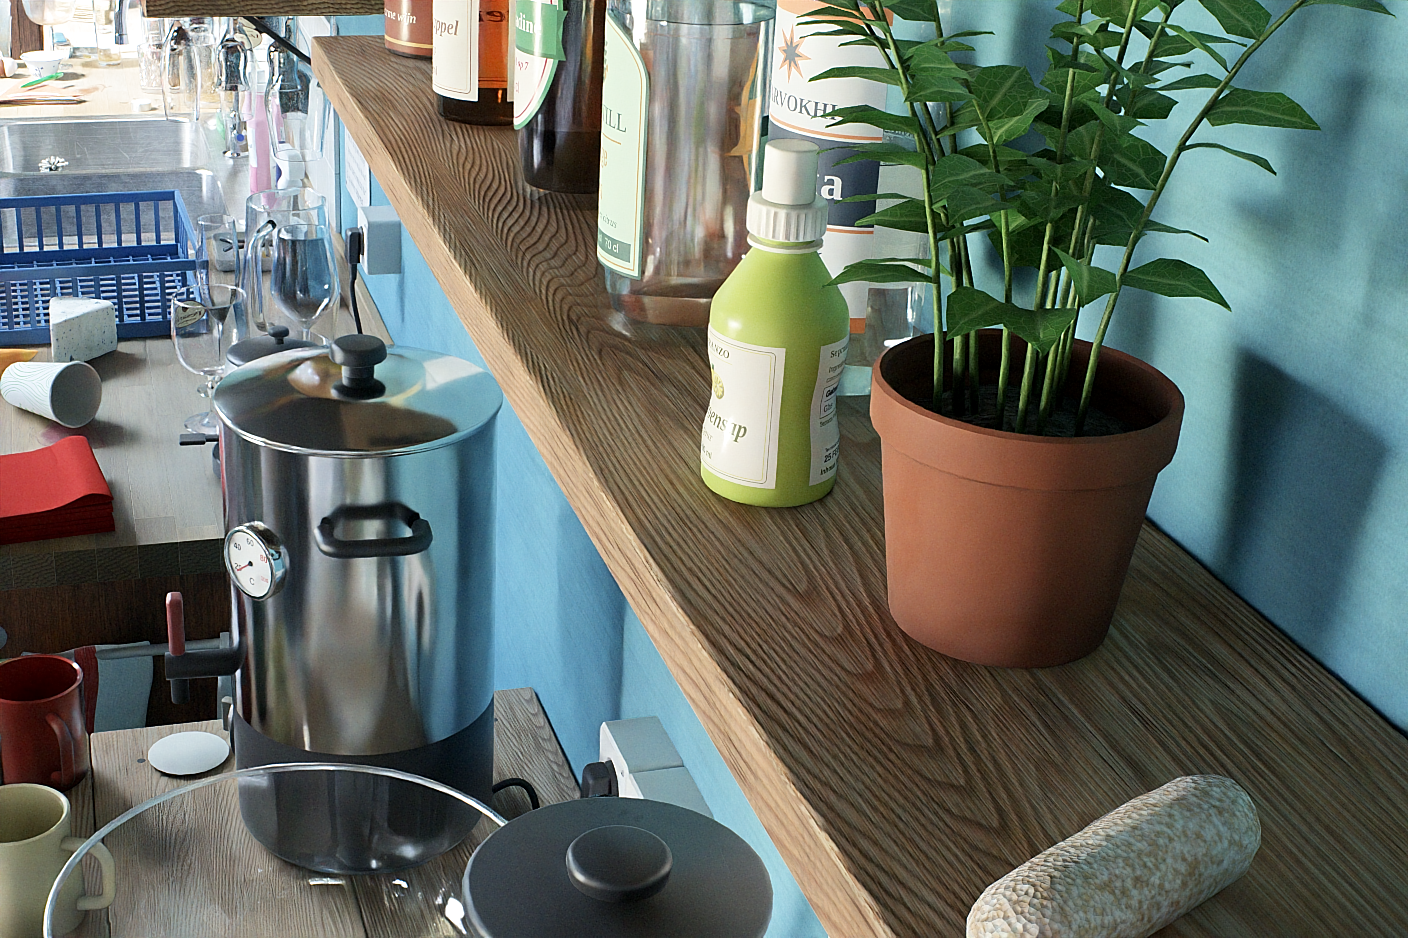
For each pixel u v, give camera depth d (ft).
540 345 2.861
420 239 3.502
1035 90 1.775
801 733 1.901
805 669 2.018
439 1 3.945
